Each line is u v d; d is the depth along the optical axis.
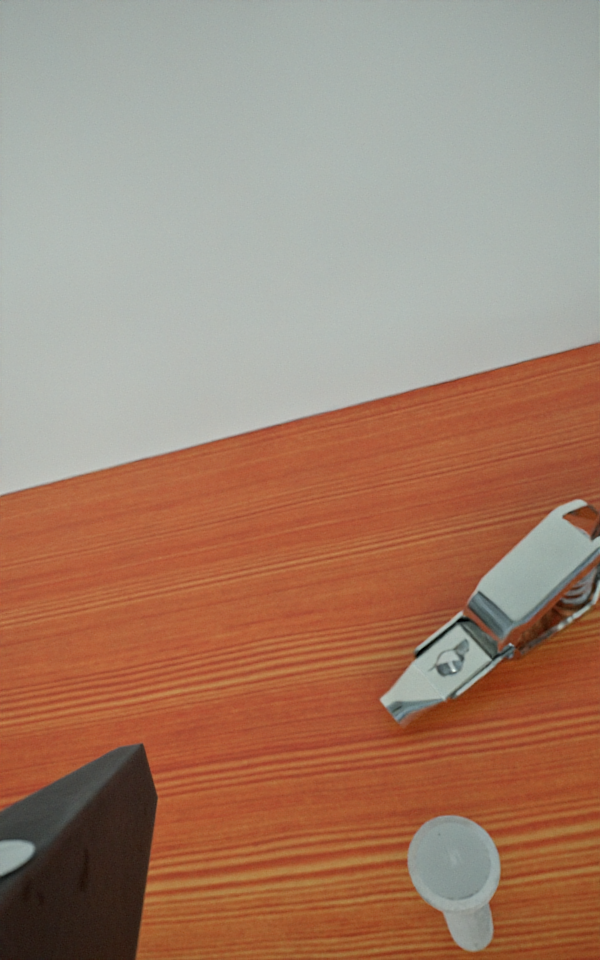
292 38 0.329
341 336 0.447
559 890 0.310
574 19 0.335
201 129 0.352
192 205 0.379
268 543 0.441
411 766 0.351
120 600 0.441
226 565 0.439
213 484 0.476
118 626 0.431
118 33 0.320
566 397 0.453
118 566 0.456
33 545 0.481
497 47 0.340
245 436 0.494
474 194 0.391
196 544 0.452
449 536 0.416
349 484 0.452
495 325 0.453
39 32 0.317
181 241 0.392
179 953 0.328
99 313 0.418
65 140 0.349
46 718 0.408
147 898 0.344
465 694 0.364
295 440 0.482
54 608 0.449
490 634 0.350
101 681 0.413
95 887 0.061
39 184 0.363
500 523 0.414
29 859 0.052
